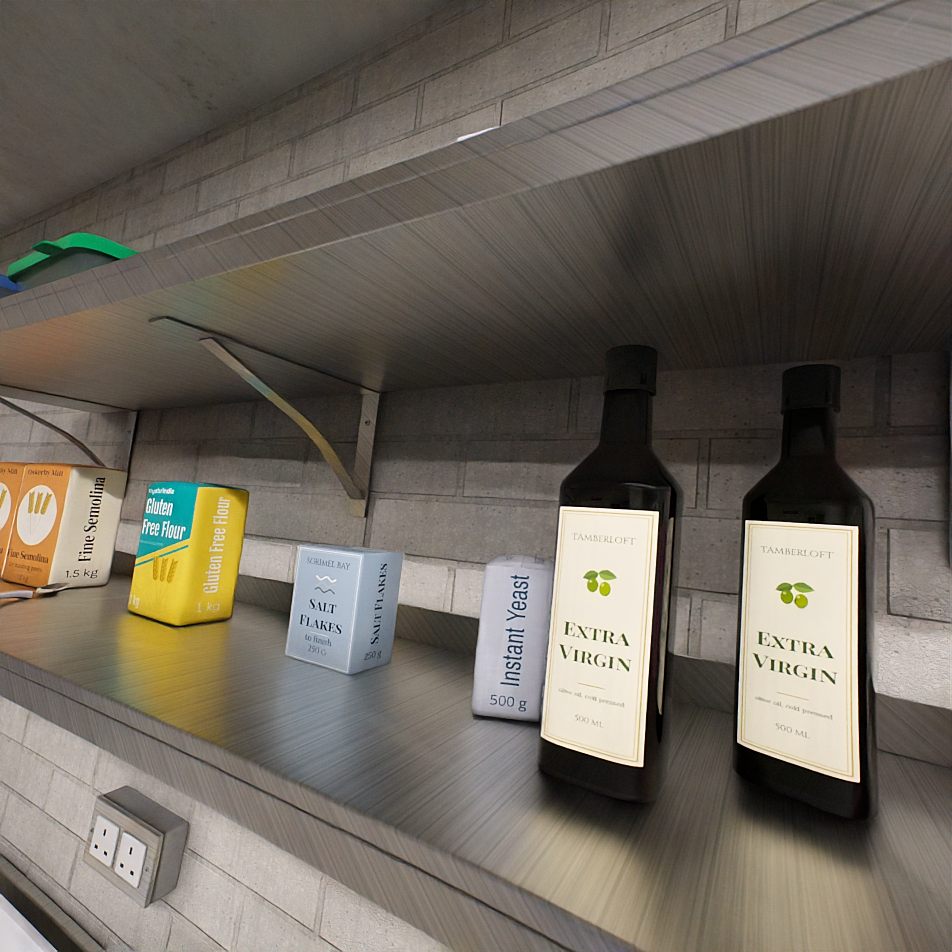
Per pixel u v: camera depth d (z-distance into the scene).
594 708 0.256
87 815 0.765
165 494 0.556
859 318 0.310
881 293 0.277
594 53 0.528
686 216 0.221
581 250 0.255
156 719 0.305
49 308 0.365
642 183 0.202
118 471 0.718
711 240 0.238
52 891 0.774
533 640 0.339
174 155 0.931
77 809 0.780
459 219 0.236
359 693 0.367
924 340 0.337
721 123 0.150
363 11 0.658
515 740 0.308
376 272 0.295
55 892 0.770
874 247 0.236
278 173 0.770
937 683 0.334
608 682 0.255
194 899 0.633
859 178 0.193
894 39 0.133
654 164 0.191
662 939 0.172
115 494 0.715
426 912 0.203
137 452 0.852
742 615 0.290
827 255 0.244
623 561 0.260
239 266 0.260
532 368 0.462
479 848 0.207
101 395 0.747
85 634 0.469
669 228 0.231
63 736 0.830
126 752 0.312
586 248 0.253
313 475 0.641
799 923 0.185
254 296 0.343
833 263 0.251
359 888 0.219
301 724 0.309
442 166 0.202
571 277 0.284
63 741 0.828
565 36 0.549
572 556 0.274
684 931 0.176
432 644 0.514
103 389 0.701
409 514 0.560
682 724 0.352
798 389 0.301
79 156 0.986
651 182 0.201
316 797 0.238
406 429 0.579
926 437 0.353
